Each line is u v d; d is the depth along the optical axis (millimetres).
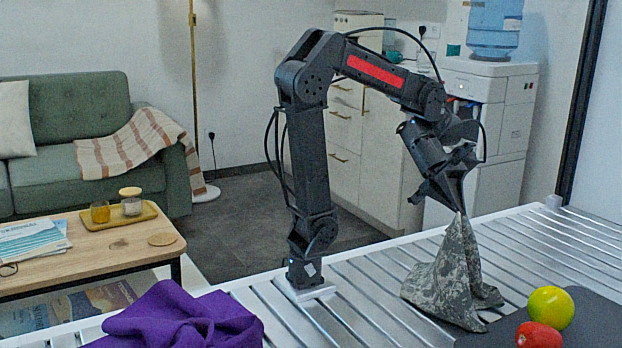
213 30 3386
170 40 3267
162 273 2468
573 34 2284
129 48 3159
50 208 2374
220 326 861
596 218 1320
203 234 2875
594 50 1269
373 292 975
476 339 844
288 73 836
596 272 1064
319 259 950
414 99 951
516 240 1195
